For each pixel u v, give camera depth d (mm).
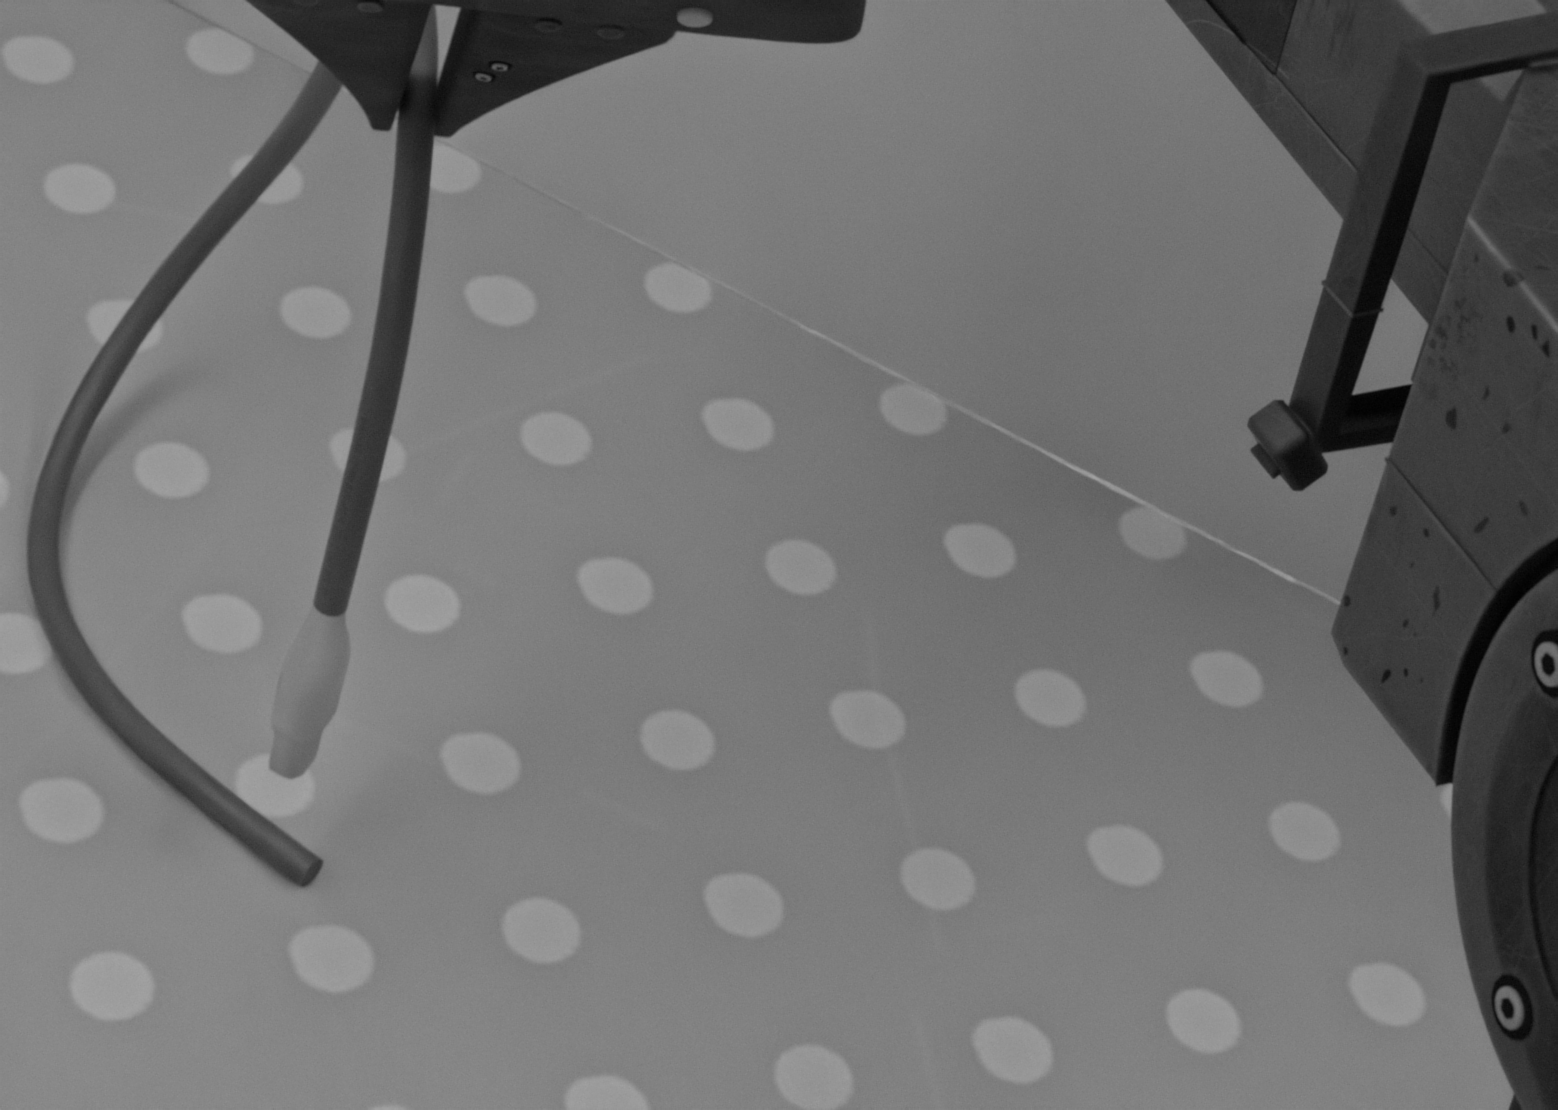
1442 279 383
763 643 934
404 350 756
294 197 994
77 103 998
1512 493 345
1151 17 908
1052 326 972
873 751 920
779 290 1002
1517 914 350
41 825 852
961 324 984
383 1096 828
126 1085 815
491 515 940
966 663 944
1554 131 356
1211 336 954
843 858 897
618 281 1002
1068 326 970
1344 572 979
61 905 840
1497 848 351
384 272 751
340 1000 841
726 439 974
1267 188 922
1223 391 962
